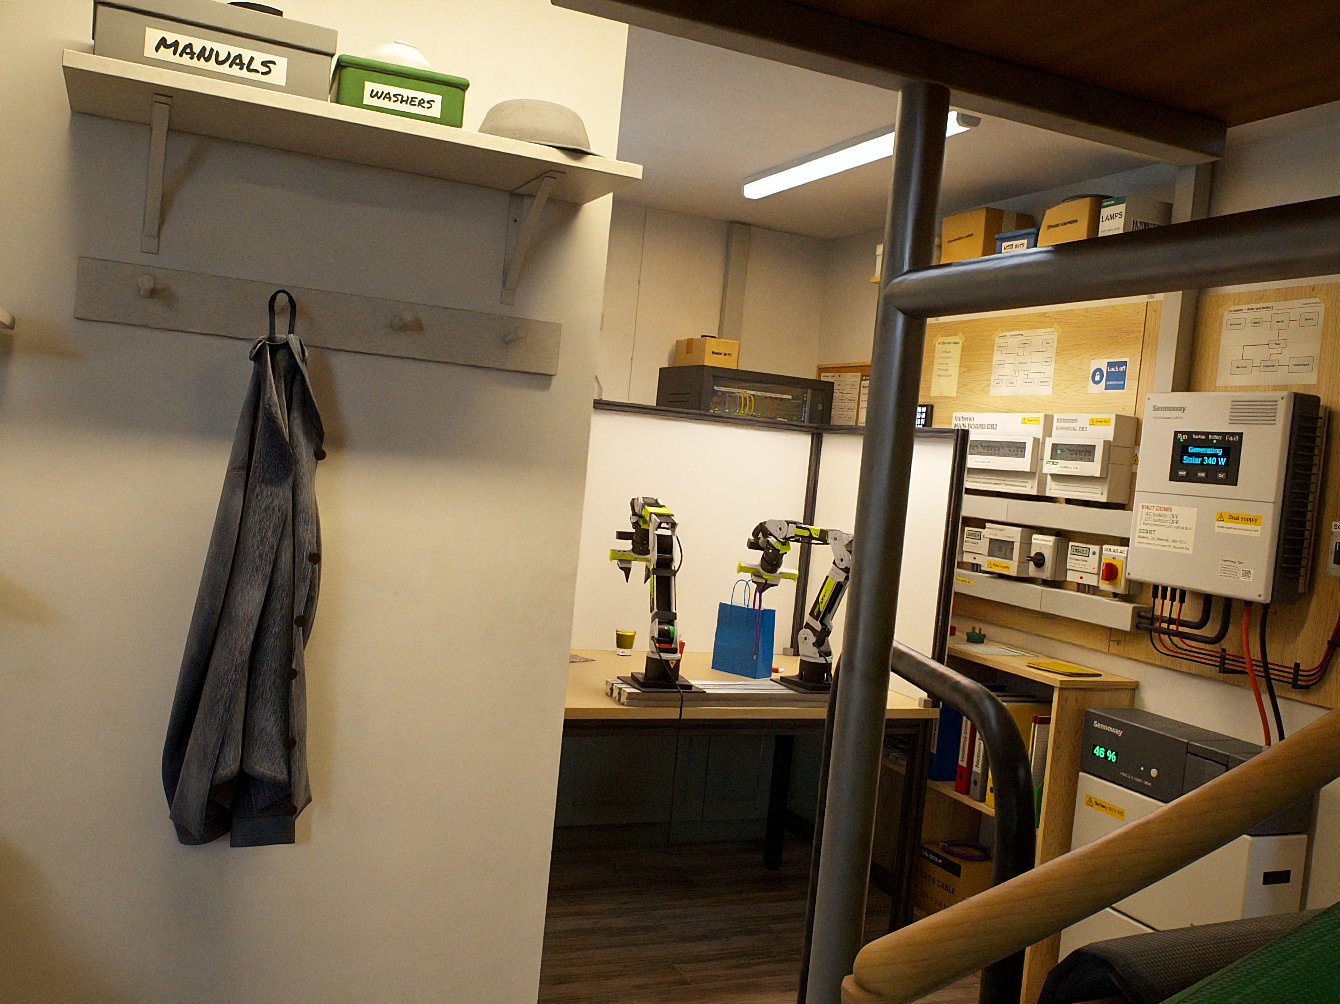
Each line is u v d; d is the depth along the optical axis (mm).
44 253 1768
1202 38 544
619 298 4742
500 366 2036
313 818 1986
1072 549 3585
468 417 2040
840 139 3535
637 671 3718
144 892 1890
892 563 591
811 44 552
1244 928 295
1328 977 196
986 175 3785
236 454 1756
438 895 2081
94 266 1779
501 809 2116
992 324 4063
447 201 1998
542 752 2138
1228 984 198
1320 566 2895
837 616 4125
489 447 2058
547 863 2158
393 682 2022
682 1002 3197
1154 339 3415
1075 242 479
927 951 244
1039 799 3365
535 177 1910
